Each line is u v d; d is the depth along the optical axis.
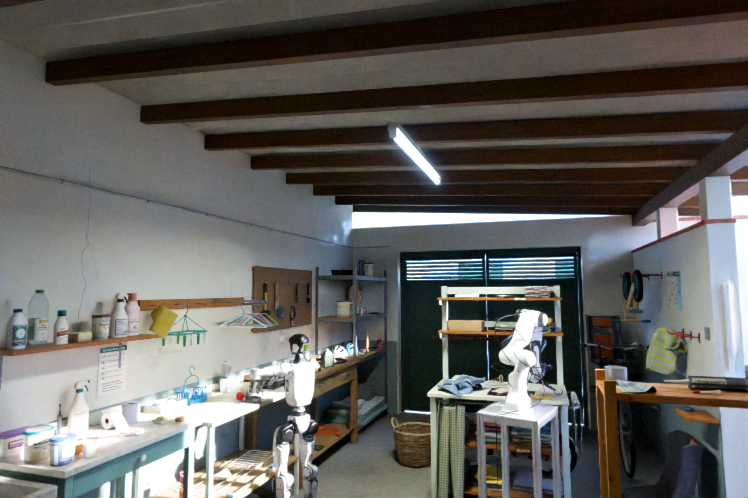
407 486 4.114
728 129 2.747
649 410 5.172
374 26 2.038
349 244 6.802
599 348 4.482
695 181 3.473
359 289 6.547
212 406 3.336
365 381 6.689
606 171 4.147
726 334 3.137
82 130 2.832
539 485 2.927
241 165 4.354
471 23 1.907
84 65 2.542
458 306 6.553
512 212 6.286
